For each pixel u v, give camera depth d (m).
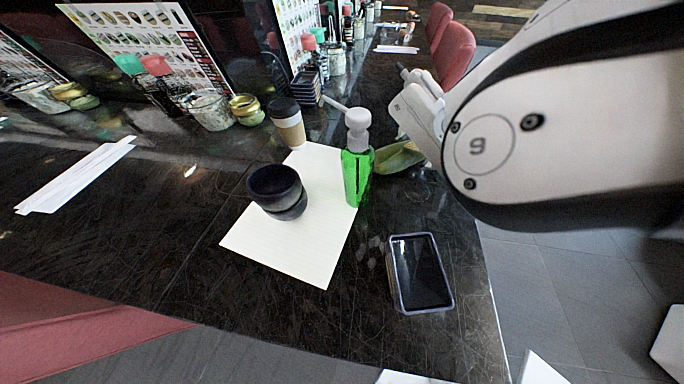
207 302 0.222
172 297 0.224
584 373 0.682
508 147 0.068
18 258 0.247
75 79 0.480
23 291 0.274
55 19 0.347
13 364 0.157
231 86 0.428
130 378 0.655
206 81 0.416
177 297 0.224
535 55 0.064
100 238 0.267
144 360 0.687
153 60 0.338
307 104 0.474
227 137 0.416
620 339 0.745
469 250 0.267
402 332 0.208
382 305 0.225
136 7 0.303
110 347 0.226
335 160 0.373
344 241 0.273
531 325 0.777
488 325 0.212
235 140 0.410
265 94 0.434
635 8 0.077
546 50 0.061
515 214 0.075
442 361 0.193
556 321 0.786
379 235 0.280
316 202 0.312
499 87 0.073
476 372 0.188
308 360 0.704
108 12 0.315
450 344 0.202
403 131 0.308
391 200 0.318
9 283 0.281
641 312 0.805
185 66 0.389
